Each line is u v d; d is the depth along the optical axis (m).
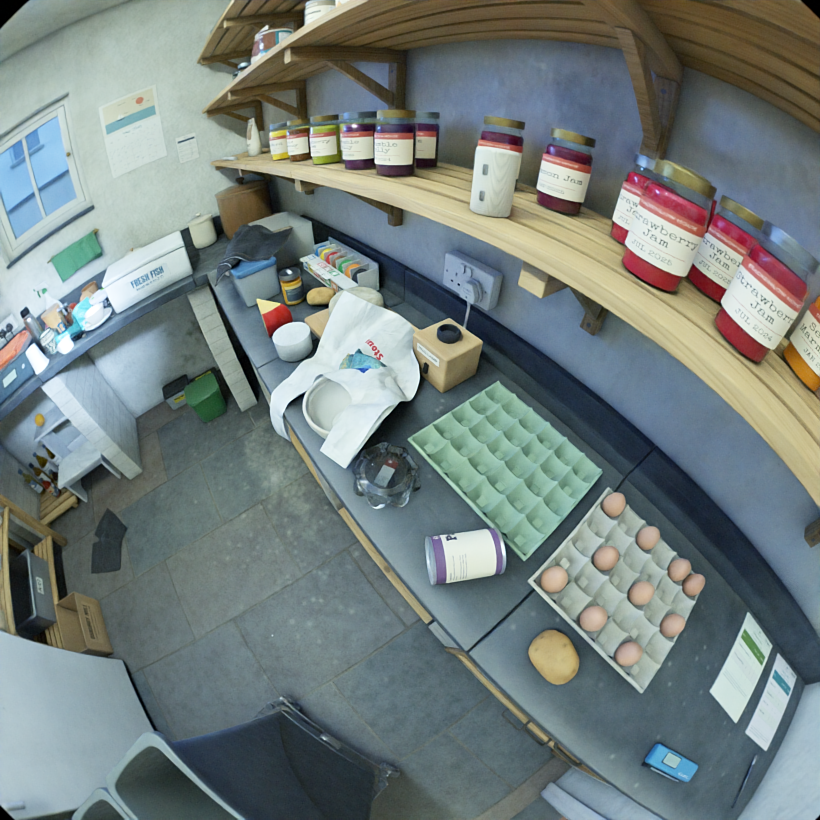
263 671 0.980
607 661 0.377
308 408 0.599
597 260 0.263
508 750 0.804
